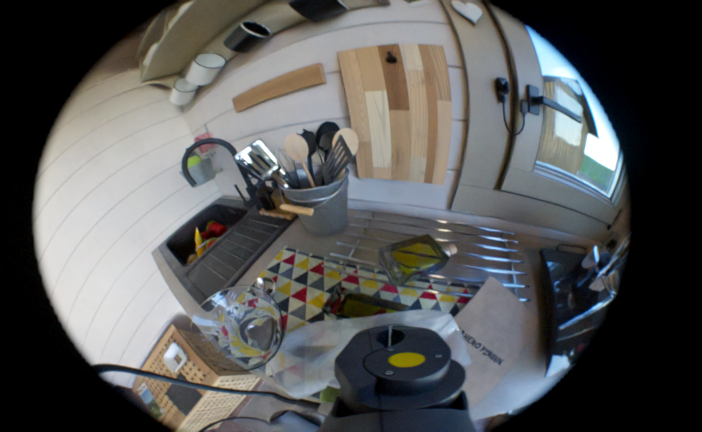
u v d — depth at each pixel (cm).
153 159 45.3
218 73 30.2
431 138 27.6
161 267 41.5
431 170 32.8
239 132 48.8
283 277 35.9
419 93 21.6
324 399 9.5
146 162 42.4
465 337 16.4
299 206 35.9
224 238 51.2
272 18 11.5
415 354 5.4
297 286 33.5
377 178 40.6
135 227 42.7
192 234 68.1
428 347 5.9
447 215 41.6
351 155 22.8
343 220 44.4
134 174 38.4
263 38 16.4
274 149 49.5
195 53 19.9
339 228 45.1
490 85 12.9
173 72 24.6
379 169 38.5
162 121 41.3
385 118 28.6
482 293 21.0
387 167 37.2
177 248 60.2
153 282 49.5
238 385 38.9
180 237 62.0
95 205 21.5
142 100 24.9
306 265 38.2
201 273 38.5
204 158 69.9
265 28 14.5
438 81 17.8
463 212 36.8
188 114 49.5
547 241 24.1
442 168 31.2
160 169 50.4
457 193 34.2
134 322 30.1
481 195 31.1
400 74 19.8
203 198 76.9
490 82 12.4
